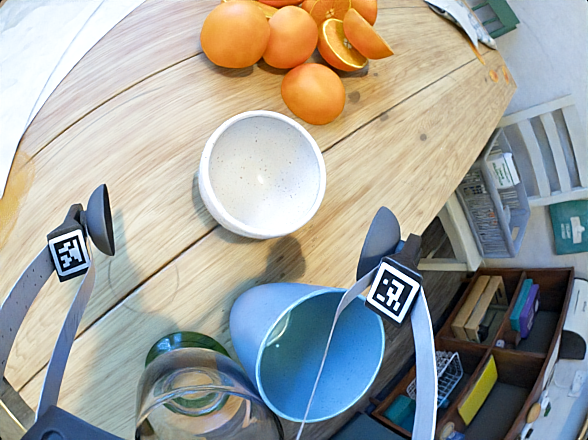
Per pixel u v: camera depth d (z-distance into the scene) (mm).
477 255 882
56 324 168
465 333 1214
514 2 525
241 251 247
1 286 142
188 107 235
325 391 171
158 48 223
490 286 1276
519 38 620
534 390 588
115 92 205
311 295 144
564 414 515
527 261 1146
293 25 219
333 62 280
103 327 189
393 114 342
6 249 149
